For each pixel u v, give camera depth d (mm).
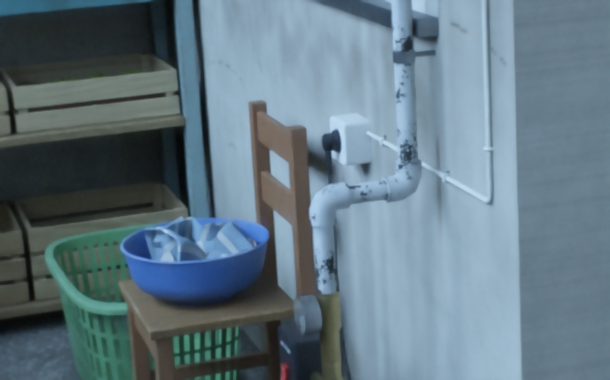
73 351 3050
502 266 1825
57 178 3584
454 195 1949
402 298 2202
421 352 2152
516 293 1795
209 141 3335
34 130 3217
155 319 2416
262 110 2597
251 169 2993
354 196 1948
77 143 3580
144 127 3264
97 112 3249
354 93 2295
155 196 3610
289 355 2100
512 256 1792
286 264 2824
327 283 1965
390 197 1961
